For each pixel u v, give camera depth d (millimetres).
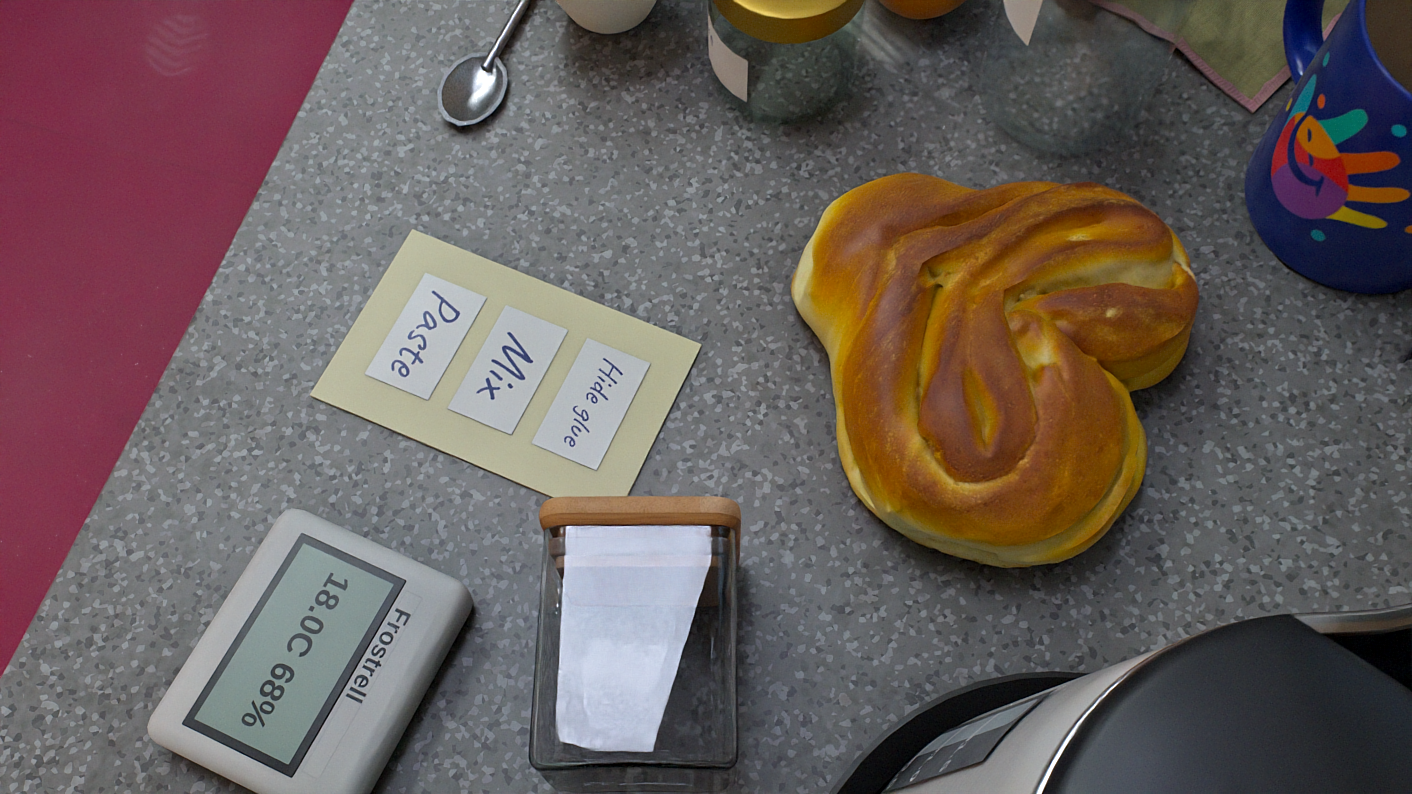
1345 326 503
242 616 443
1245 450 484
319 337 506
